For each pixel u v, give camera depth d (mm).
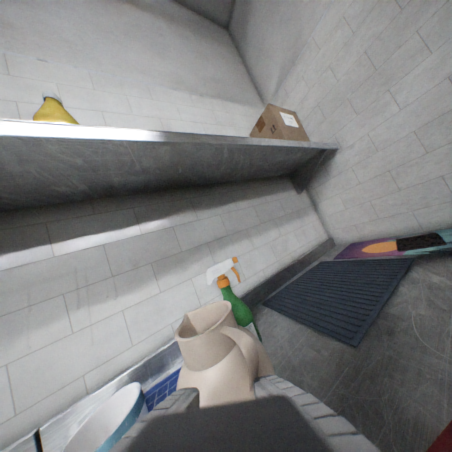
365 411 162
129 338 357
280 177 822
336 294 384
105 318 349
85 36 544
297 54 739
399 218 597
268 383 96
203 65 813
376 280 371
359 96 593
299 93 778
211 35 941
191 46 814
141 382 331
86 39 542
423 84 465
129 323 365
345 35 577
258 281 565
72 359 309
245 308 329
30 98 408
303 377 222
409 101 496
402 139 532
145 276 408
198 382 149
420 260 390
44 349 297
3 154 223
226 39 1013
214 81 815
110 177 350
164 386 311
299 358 254
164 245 453
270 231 669
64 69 471
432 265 352
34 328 299
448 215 496
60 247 350
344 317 299
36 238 336
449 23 405
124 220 424
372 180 633
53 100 312
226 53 960
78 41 526
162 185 465
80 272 352
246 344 142
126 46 615
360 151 639
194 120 657
